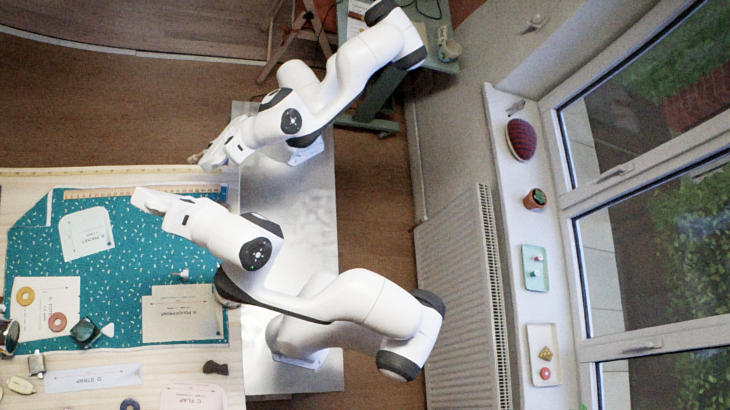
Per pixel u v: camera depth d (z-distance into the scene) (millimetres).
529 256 1912
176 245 1353
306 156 1621
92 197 1246
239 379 1424
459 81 2125
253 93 2329
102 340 1271
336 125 2510
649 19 1364
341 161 2519
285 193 1601
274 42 2370
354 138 2550
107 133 2040
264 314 1572
